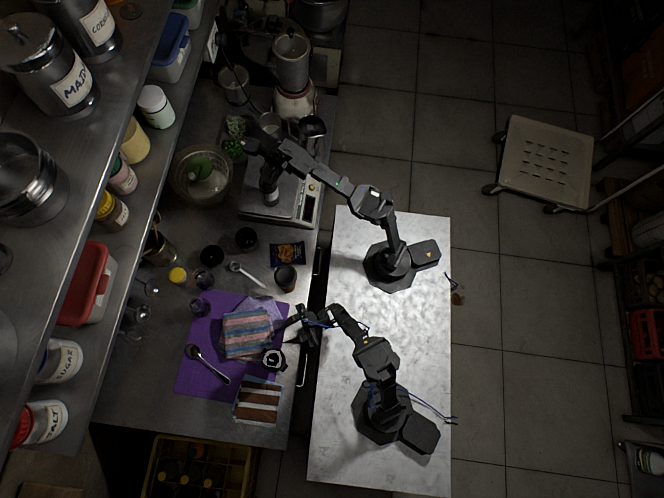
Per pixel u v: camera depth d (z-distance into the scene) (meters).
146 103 1.083
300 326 1.434
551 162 2.471
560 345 2.266
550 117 2.835
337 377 1.340
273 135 1.557
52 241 0.742
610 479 2.031
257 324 1.355
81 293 0.897
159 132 1.173
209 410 1.328
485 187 2.514
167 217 1.572
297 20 2.386
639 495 1.908
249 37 1.949
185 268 1.500
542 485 2.014
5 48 0.687
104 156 0.809
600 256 2.466
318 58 2.541
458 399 2.150
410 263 1.404
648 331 2.078
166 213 1.578
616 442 2.093
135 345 1.396
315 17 2.293
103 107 0.852
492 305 2.339
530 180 2.421
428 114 2.818
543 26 3.150
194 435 1.300
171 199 1.600
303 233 1.562
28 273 0.719
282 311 1.449
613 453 2.074
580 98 2.903
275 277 1.331
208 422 1.315
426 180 2.627
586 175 2.435
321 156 1.636
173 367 1.373
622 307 2.252
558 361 2.234
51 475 1.167
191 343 1.393
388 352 0.988
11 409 0.640
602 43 2.896
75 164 0.801
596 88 2.920
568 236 2.509
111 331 0.967
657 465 1.838
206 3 1.362
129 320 1.426
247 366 1.378
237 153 1.650
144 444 1.831
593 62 2.980
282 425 1.317
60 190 0.741
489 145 2.738
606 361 2.240
